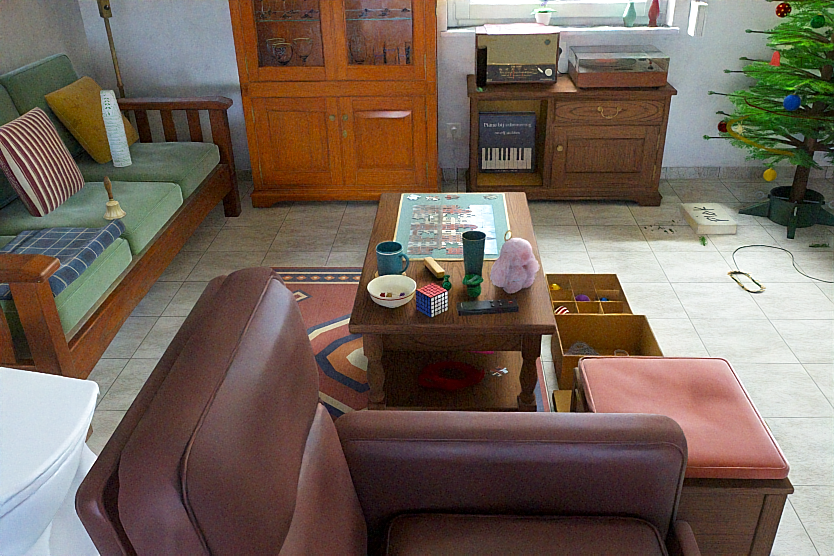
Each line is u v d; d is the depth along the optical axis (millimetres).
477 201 2741
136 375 2603
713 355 2637
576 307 2822
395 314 2027
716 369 1840
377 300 2021
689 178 4251
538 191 3894
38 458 1434
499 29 3683
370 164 3865
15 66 3376
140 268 2697
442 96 4095
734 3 3799
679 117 4092
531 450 1369
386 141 3800
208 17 3948
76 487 1747
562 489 1397
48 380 1675
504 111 4087
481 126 4028
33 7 3519
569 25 3988
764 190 4058
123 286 2568
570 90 3635
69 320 2230
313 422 1212
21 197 2749
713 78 3983
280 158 3869
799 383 2478
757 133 3681
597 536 1332
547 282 2943
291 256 3439
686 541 1342
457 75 4036
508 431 1380
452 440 1377
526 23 3833
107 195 2967
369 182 3911
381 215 2656
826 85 3203
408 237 2466
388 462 1388
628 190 3869
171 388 853
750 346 2684
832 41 3273
